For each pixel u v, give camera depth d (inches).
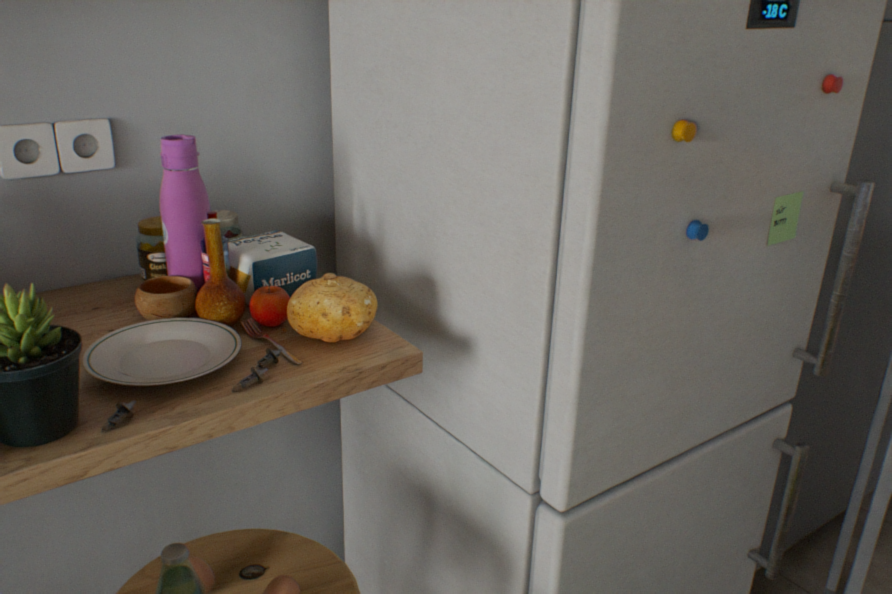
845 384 71.00
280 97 54.57
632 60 34.38
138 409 36.29
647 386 43.77
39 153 46.62
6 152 45.18
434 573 56.52
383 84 48.42
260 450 63.55
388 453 58.51
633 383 42.83
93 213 49.66
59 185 47.92
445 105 43.67
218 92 51.87
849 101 46.60
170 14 48.48
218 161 53.43
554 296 40.34
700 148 39.42
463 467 50.18
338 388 40.08
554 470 42.53
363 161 52.43
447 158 44.56
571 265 38.06
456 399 49.15
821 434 71.52
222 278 43.95
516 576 47.80
